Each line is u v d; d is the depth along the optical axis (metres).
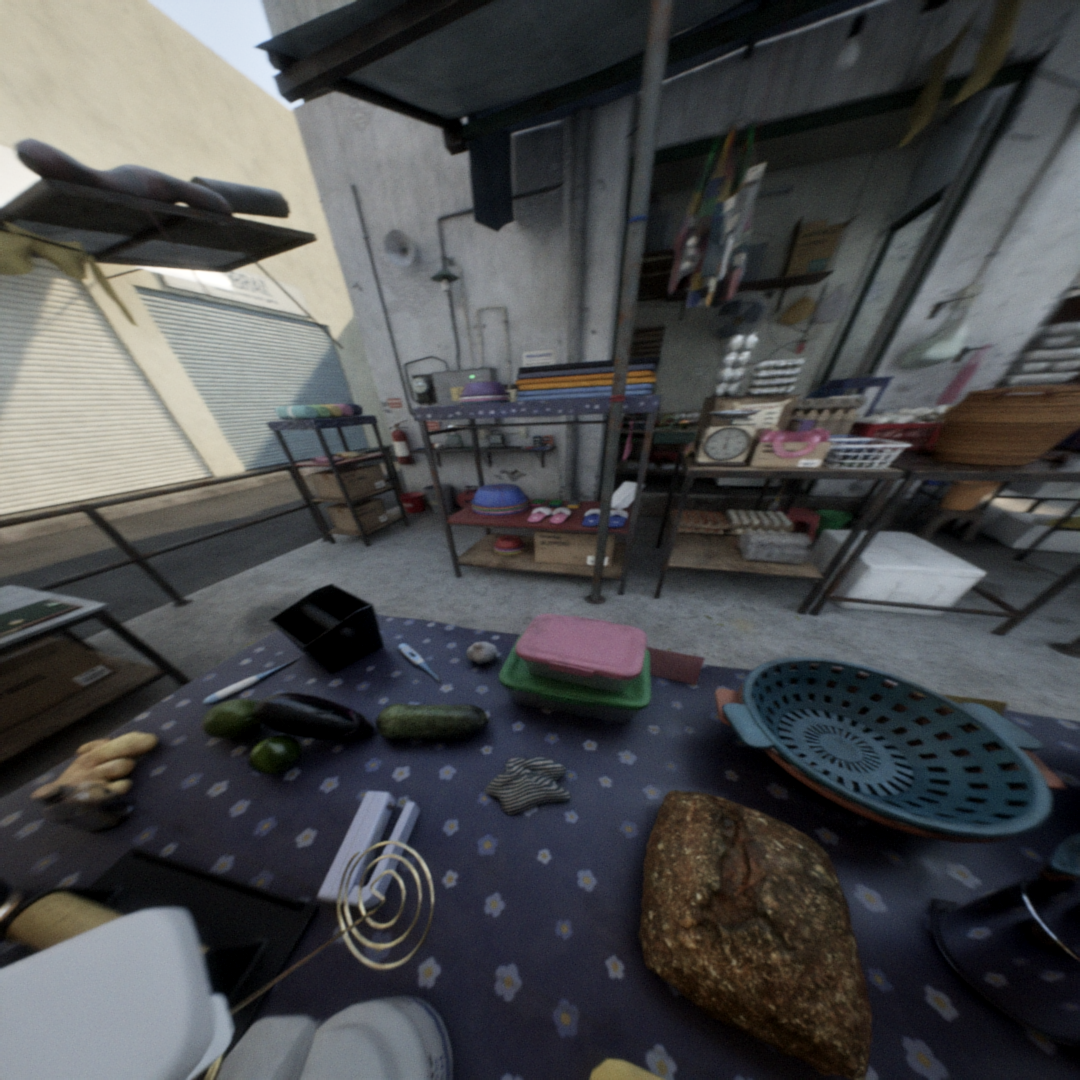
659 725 0.469
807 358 3.695
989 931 0.240
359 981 0.271
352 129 2.164
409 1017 0.210
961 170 1.780
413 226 2.386
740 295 3.531
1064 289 1.807
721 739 0.446
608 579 1.951
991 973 0.239
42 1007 0.061
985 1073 0.223
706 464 1.482
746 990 0.223
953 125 2.420
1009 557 2.191
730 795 0.383
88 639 1.836
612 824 0.363
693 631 1.660
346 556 2.714
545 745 0.449
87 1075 0.057
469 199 2.220
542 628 0.491
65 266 1.702
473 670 0.582
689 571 2.220
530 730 0.471
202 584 2.382
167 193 1.813
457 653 0.624
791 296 3.435
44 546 3.291
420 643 0.655
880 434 1.594
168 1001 0.068
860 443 1.457
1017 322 1.921
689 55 1.348
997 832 0.273
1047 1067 0.224
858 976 0.230
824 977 0.222
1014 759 0.329
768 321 3.596
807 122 1.722
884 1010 0.247
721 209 1.618
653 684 0.535
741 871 0.270
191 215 1.912
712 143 1.841
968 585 1.541
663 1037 0.241
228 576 2.481
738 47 1.593
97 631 1.906
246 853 0.354
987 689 1.271
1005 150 1.607
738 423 1.523
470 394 1.667
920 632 1.577
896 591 1.642
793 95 1.667
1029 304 1.870
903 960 0.268
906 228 2.965
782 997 0.218
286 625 0.617
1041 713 1.171
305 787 0.414
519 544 2.265
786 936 0.233
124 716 1.345
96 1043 0.060
